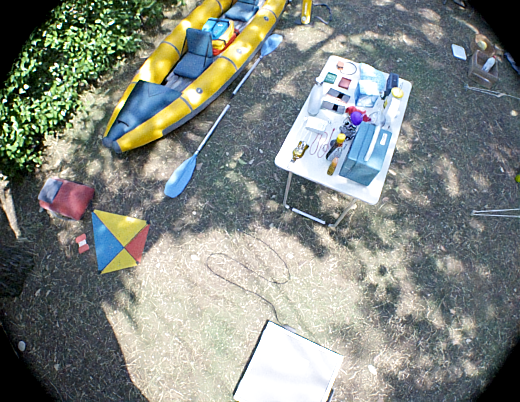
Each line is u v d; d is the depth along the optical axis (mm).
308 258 1908
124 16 2404
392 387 1564
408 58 2694
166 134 2361
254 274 1875
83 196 2002
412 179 2130
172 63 2544
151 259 1932
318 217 2025
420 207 2035
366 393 1560
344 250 1920
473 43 2691
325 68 1675
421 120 2362
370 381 1584
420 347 1649
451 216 1993
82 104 2544
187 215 2055
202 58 2525
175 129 2379
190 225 2026
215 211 2065
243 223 2021
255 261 1909
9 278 1710
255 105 2461
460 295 1766
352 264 1883
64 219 2045
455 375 1559
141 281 1872
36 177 2236
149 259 1933
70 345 1696
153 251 1953
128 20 2463
